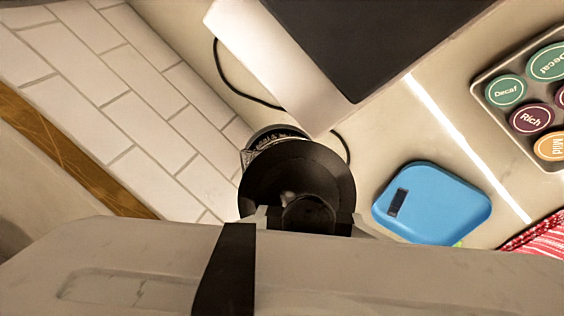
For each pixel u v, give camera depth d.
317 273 0.106
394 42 0.253
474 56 0.478
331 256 0.116
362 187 0.686
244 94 0.660
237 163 0.634
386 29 0.250
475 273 0.110
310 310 0.070
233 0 0.306
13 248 0.346
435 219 0.661
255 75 0.342
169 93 0.608
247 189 0.201
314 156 0.200
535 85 0.467
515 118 0.480
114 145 0.495
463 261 0.117
